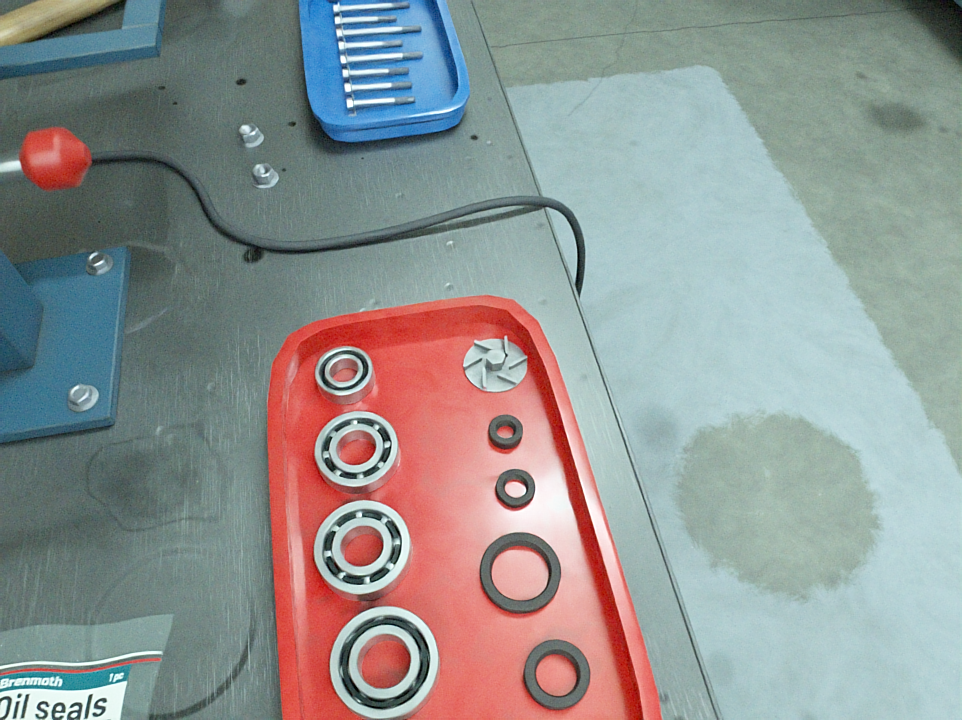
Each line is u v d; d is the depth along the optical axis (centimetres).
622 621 34.8
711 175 187.0
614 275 167.9
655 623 37.2
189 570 38.5
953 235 176.3
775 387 151.4
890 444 144.0
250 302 48.6
